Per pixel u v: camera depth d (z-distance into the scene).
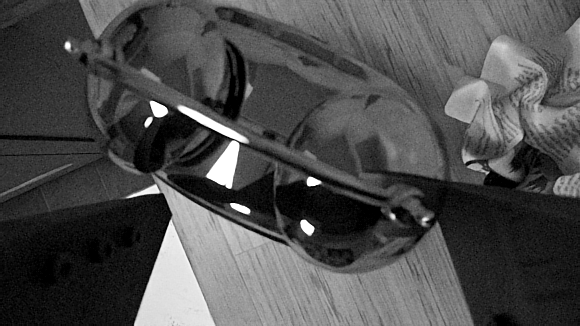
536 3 0.216
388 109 0.094
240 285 0.243
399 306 0.233
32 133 0.686
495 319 0.080
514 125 0.187
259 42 0.108
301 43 0.112
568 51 0.209
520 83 0.202
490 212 0.085
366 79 0.115
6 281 0.062
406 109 0.096
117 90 0.097
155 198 0.121
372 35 0.226
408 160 0.093
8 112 0.560
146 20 0.098
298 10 0.230
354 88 0.099
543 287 0.066
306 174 0.067
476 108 0.218
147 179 1.202
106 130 0.102
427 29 0.223
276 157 0.066
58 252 0.075
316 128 0.093
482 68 0.221
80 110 0.671
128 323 0.101
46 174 1.019
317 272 0.237
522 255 0.072
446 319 0.230
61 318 0.075
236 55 0.108
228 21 0.117
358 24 0.227
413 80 0.225
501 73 0.210
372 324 0.235
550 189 0.184
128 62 0.096
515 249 0.075
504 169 0.191
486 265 0.088
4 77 0.461
